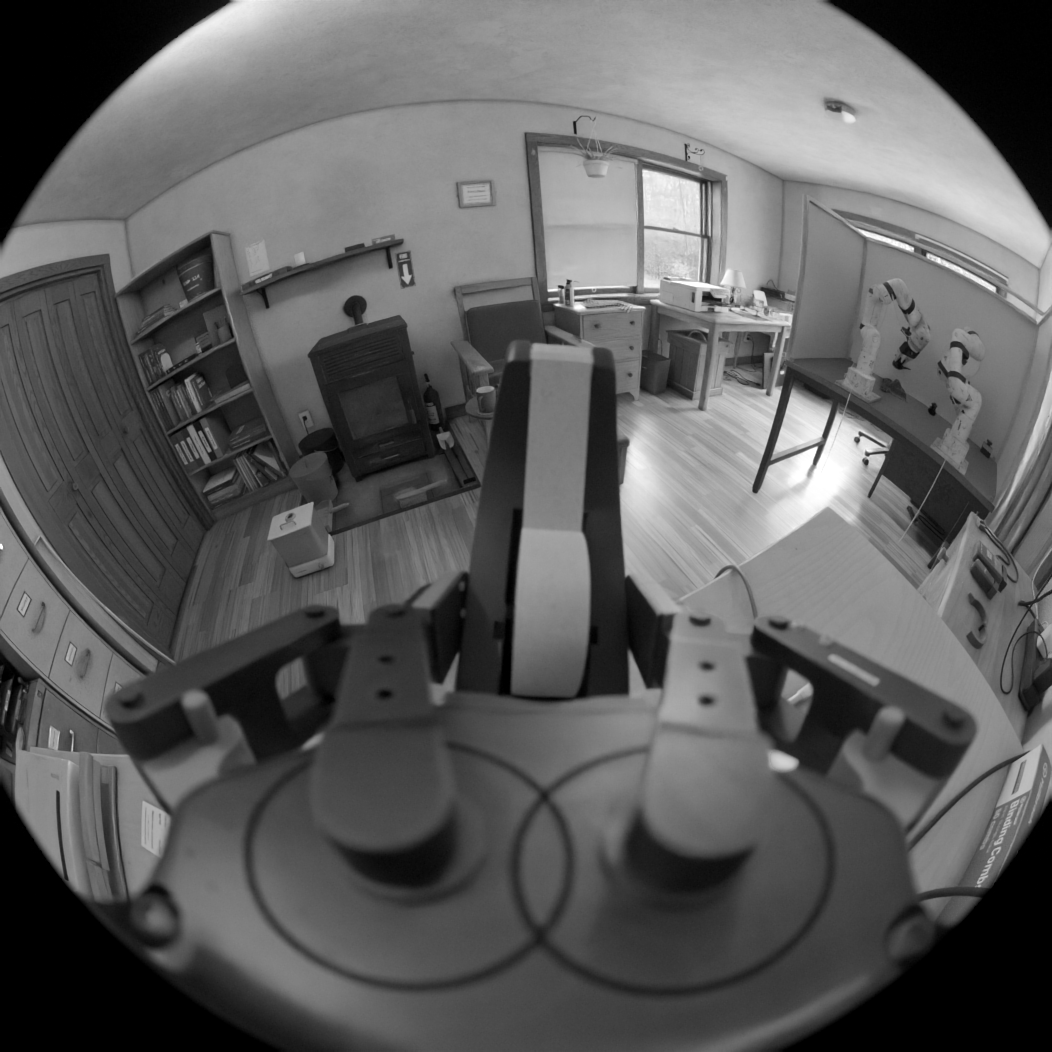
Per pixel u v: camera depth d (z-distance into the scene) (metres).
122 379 1.015
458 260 1.934
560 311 2.292
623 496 1.823
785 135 1.017
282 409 2.035
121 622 0.778
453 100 1.133
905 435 0.818
